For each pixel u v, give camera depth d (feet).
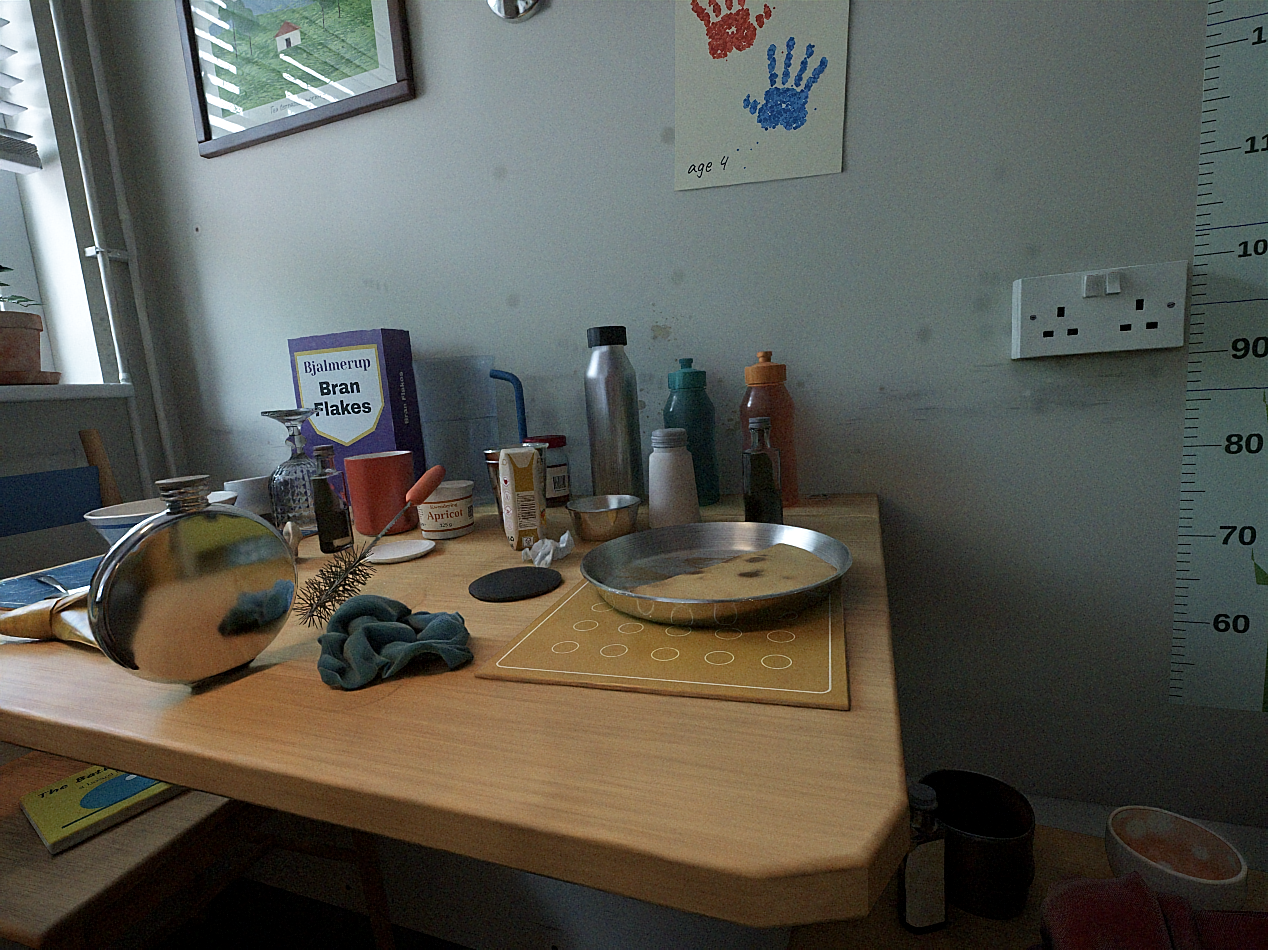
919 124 2.310
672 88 2.603
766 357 2.384
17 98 3.488
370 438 3.091
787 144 2.473
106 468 3.260
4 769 2.723
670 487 2.090
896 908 1.699
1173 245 2.106
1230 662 2.234
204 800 2.400
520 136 2.877
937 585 2.546
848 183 2.426
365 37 3.057
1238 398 2.107
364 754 0.933
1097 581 2.343
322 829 3.617
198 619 1.175
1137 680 2.349
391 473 2.403
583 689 1.082
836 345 2.536
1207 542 2.202
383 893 3.181
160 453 3.909
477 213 3.019
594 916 3.003
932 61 2.264
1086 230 2.184
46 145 3.465
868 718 0.928
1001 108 2.214
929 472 2.489
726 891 0.677
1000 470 2.398
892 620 2.632
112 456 3.660
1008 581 2.451
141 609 1.103
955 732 2.615
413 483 2.507
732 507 2.481
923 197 2.343
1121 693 2.374
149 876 2.151
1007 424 2.365
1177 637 2.279
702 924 2.790
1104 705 2.401
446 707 1.055
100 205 3.624
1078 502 2.324
